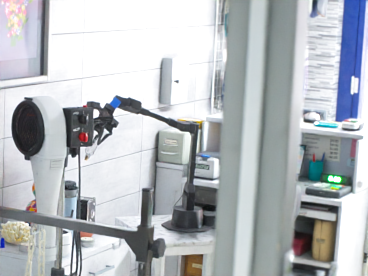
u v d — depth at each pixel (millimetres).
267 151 1325
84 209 4467
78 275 3864
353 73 7058
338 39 7019
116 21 5097
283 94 1302
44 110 3647
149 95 5484
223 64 6212
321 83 7082
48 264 4126
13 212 2899
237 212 1359
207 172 5507
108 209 5283
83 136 3695
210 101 6127
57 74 4724
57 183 3710
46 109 3650
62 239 3845
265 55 1302
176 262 5671
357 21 6986
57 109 3675
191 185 4647
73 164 4944
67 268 4130
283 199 1325
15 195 4576
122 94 5244
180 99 5646
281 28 1290
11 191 4547
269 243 1343
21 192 4612
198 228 4659
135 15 5246
